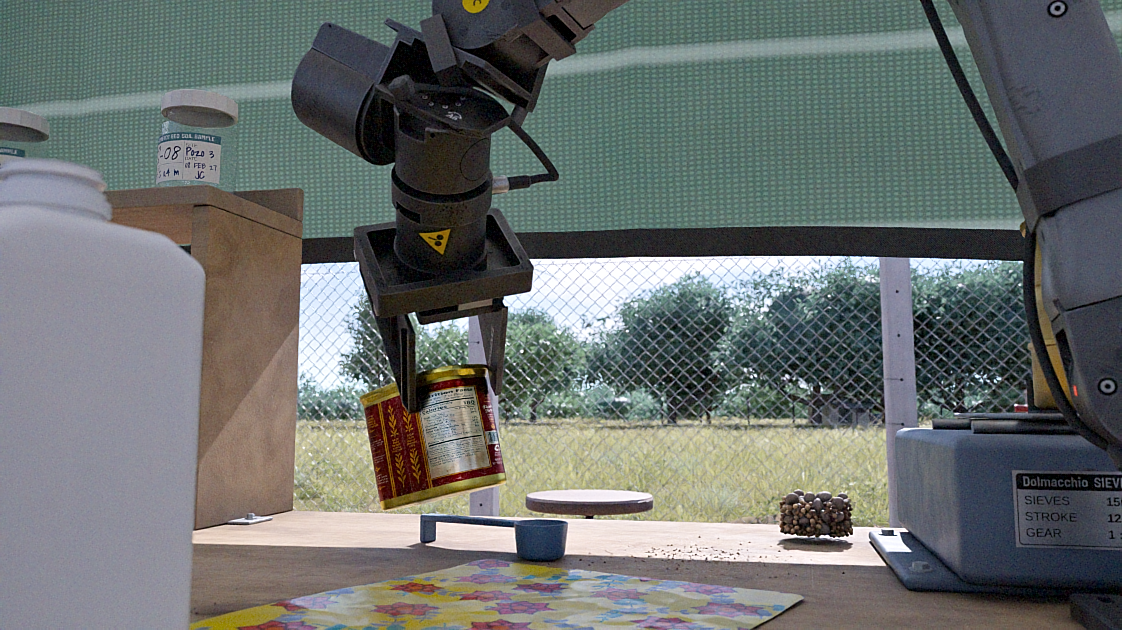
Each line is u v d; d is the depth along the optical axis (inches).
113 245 9.91
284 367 35.72
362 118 20.47
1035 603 18.76
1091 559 18.36
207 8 42.52
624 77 37.68
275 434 34.96
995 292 1810.52
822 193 35.81
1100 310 14.20
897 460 28.28
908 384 154.96
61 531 9.21
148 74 43.02
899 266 157.49
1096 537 18.37
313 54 21.22
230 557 24.55
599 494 98.76
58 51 44.48
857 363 1804.82
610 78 38.01
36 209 9.23
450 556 24.77
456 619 16.89
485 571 22.10
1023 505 18.74
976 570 18.83
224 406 31.76
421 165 20.03
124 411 9.95
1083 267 14.27
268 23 41.86
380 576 21.74
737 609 17.81
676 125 37.26
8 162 9.98
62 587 9.19
